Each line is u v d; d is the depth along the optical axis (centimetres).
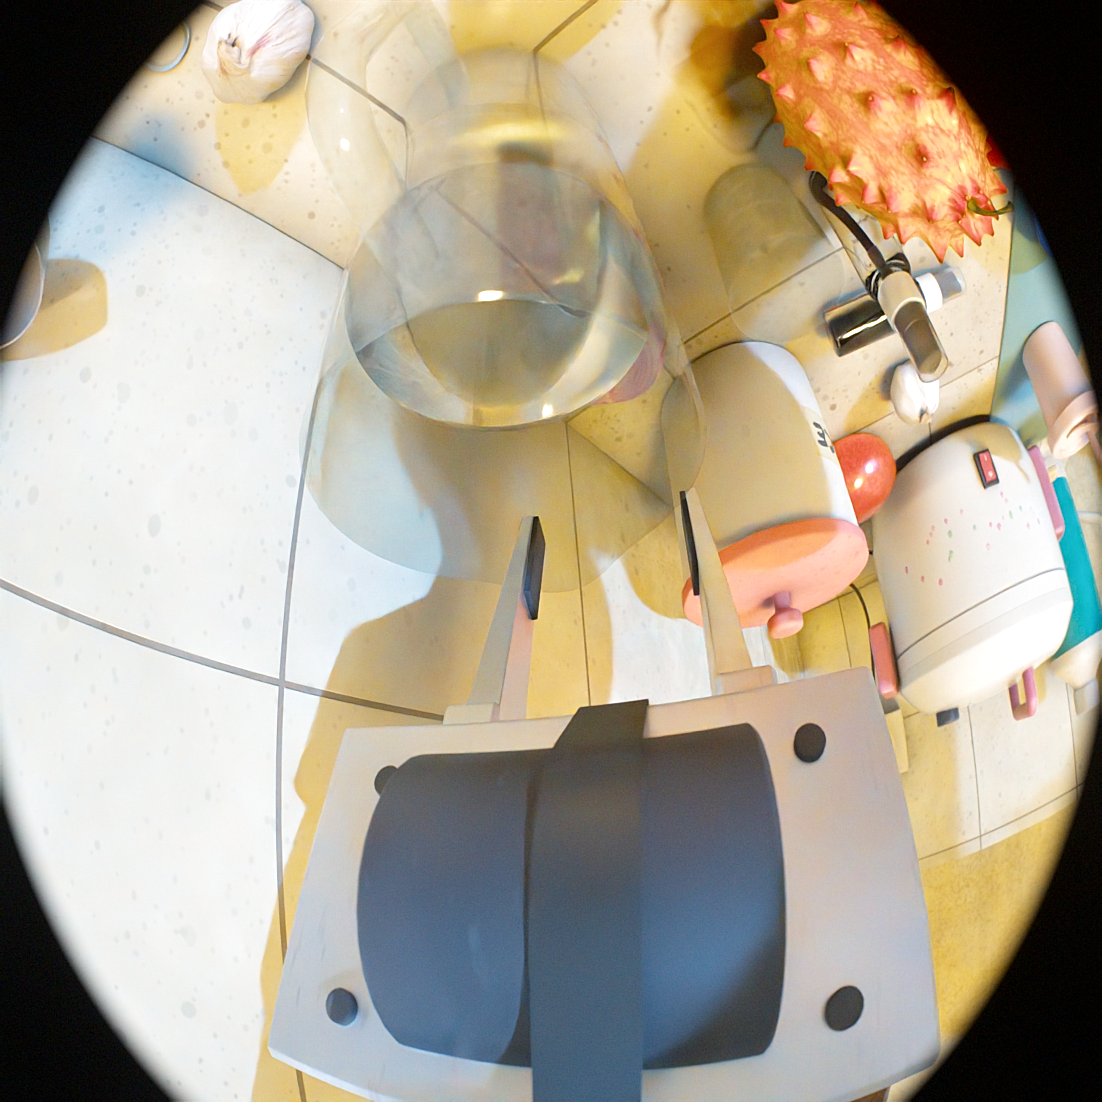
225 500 18.4
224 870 14.3
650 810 6.0
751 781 5.9
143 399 16.0
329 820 9.4
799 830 7.0
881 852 6.2
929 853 56.5
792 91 13.2
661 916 5.2
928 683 40.3
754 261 27.9
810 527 27.5
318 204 22.9
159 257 17.2
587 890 5.5
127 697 13.3
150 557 15.3
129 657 13.8
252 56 12.2
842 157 12.8
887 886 5.8
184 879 13.0
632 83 19.0
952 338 30.9
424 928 5.8
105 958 9.3
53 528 12.0
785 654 72.9
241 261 21.1
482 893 5.9
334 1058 6.0
